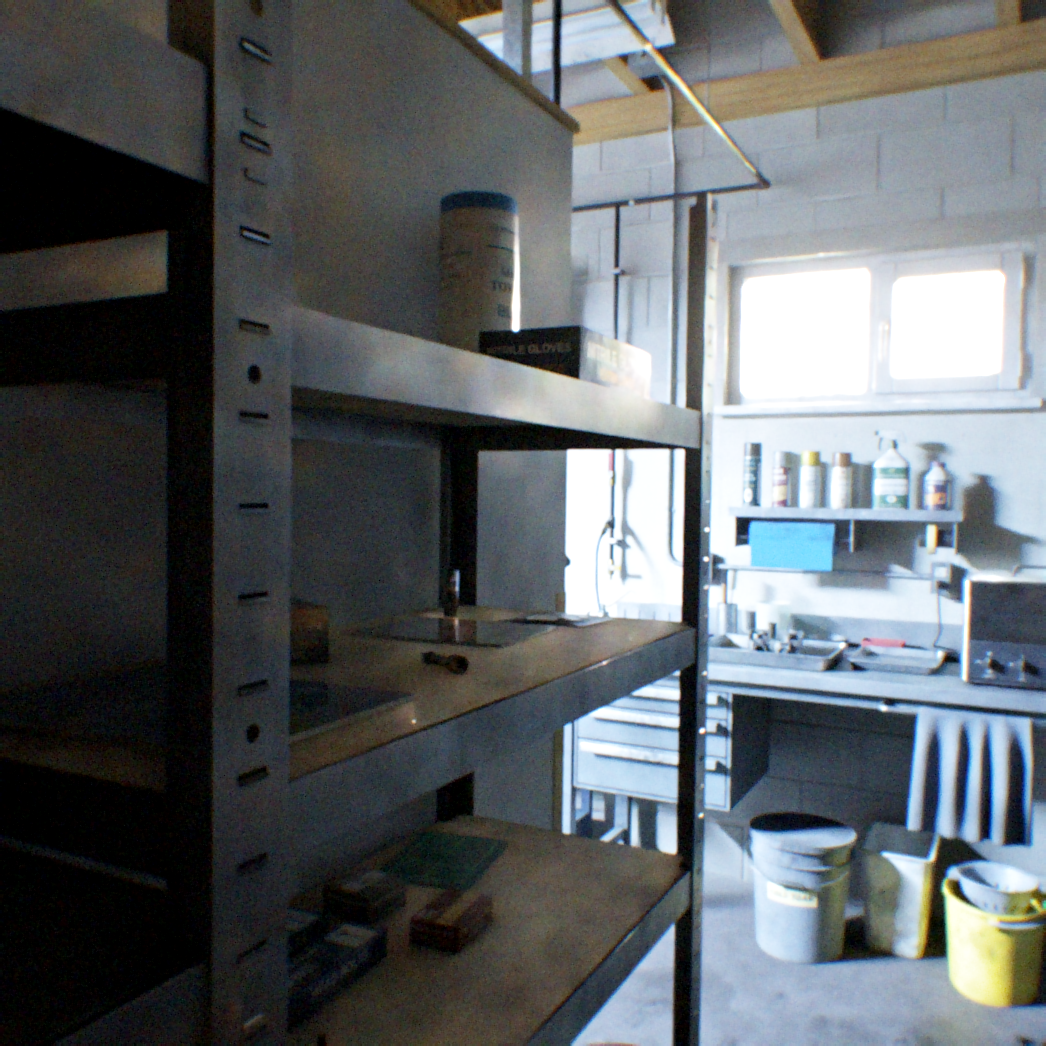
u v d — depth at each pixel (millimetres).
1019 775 2533
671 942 3106
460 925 1054
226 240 397
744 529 3517
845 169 3378
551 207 1813
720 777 2997
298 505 1213
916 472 3296
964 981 2802
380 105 1338
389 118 1357
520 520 1740
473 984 984
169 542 540
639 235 3727
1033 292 3183
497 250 1281
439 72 1465
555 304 1840
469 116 1545
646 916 1151
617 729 3148
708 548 1313
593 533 3842
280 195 425
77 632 936
